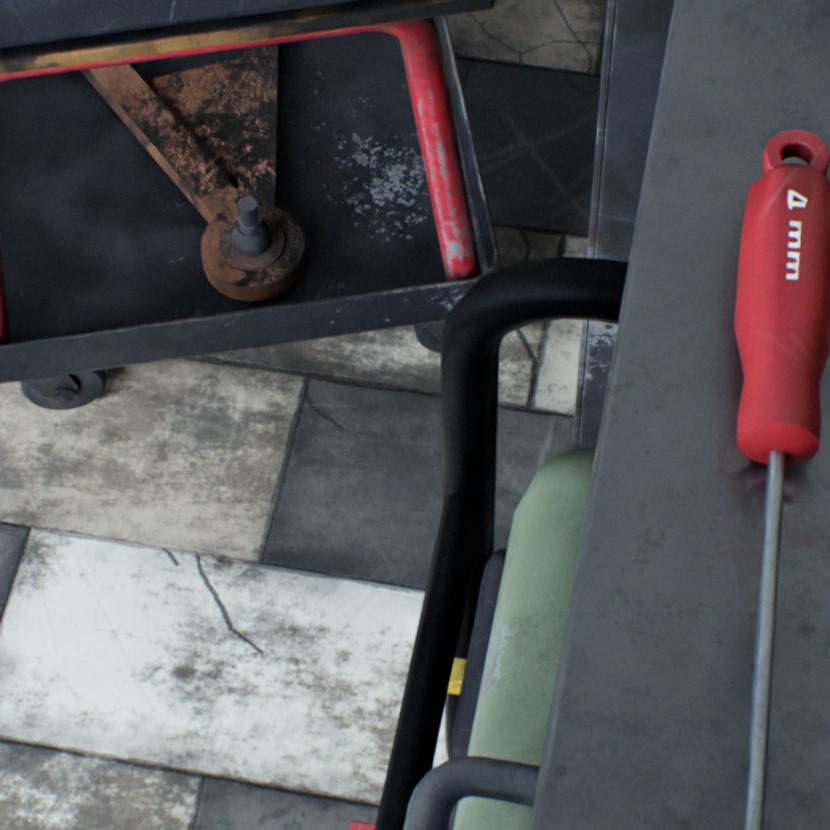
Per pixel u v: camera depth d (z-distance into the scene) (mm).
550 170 1600
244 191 1463
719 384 494
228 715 1384
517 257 1561
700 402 491
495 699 811
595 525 476
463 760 521
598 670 458
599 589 468
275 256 1432
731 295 506
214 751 1371
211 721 1382
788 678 456
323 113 1521
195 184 1467
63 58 1166
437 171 1314
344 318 1410
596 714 453
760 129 531
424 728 933
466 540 980
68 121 1522
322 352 1523
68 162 1504
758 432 470
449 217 1352
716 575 469
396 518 1454
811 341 478
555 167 1602
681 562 471
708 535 474
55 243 1469
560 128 1620
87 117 1524
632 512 477
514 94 1638
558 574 828
